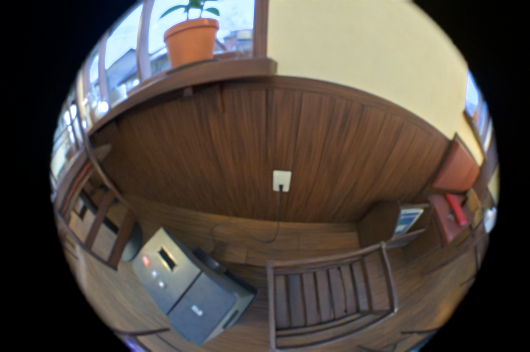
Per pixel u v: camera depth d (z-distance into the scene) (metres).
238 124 0.447
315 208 0.760
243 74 0.180
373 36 0.179
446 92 0.164
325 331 0.249
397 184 0.582
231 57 0.308
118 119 0.375
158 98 0.353
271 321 0.224
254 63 0.167
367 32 0.176
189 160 0.573
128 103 0.183
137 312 0.238
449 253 0.427
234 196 0.732
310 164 0.547
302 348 0.154
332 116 0.401
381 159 0.490
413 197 0.653
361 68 0.273
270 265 0.339
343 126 0.420
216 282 0.276
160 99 0.358
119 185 0.860
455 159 0.301
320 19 0.185
